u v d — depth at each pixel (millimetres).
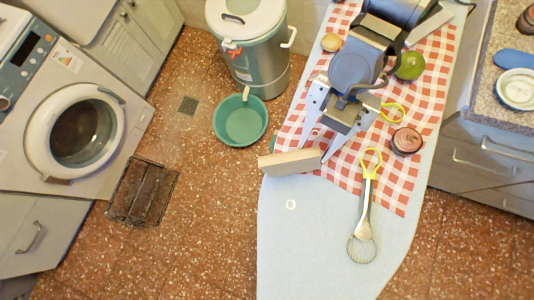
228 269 1402
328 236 600
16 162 1034
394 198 605
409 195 604
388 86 685
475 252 1298
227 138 1563
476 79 639
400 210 596
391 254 575
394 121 637
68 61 1094
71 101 1108
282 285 582
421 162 623
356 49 321
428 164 620
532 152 704
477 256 1292
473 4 723
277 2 1088
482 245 1303
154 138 1671
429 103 660
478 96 608
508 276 1257
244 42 1088
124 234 1519
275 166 519
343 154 648
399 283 1296
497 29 650
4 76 912
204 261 1427
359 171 632
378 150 641
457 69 774
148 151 1651
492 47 638
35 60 977
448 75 675
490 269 1272
